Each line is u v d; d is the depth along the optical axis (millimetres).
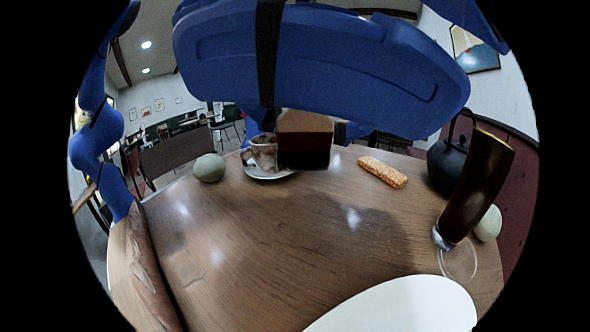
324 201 203
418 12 704
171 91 3205
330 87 67
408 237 125
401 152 2234
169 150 501
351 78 59
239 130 4083
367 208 183
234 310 63
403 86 55
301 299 82
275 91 75
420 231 127
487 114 263
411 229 134
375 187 225
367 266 106
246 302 74
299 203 201
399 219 154
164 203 173
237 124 5181
